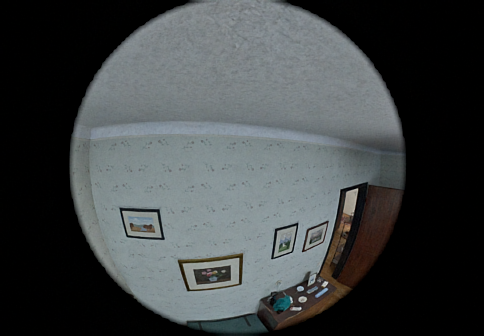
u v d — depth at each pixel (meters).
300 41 0.159
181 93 0.392
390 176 1.618
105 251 0.602
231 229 0.967
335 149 1.266
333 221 1.356
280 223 1.095
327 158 1.227
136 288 0.718
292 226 1.118
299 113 0.582
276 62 0.238
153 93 0.358
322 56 0.183
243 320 0.975
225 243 0.960
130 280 0.706
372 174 1.714
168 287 0.827
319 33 0.124
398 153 1.394
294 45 0.174
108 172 0.680
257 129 0.953
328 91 0.325
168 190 0.823
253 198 1.002
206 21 0.126
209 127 0.862
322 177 1.217
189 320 0.886
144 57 0.180
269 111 0.593
